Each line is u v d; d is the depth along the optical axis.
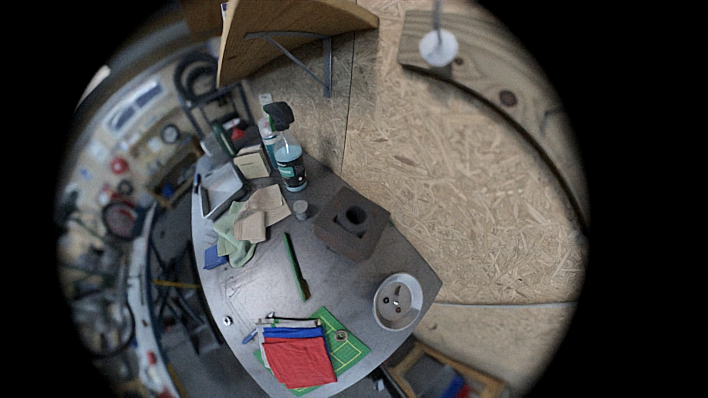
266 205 0.335
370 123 0.193
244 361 0.154
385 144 0.202
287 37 0.065
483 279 0.111
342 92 0.177
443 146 0.111
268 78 0.278
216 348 0.620
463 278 0.164
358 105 0.180
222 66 0.096
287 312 0.230
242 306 0.230
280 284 0.261
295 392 0.118
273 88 0.313
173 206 1.580
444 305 0.250
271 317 0.218
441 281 0.234
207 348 0.573
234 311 0.221
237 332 0.194
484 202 0.088
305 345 0.179
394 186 0.251
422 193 0.196
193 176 1.606
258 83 0.345
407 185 0.219
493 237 0.084
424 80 0.064
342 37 0.067
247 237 0.288
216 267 0.272
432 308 0.319
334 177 0.408
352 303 0.238
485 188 0.079
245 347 0.176
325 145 0.359
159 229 1.318
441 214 0.177
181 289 0.881
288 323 0.205
